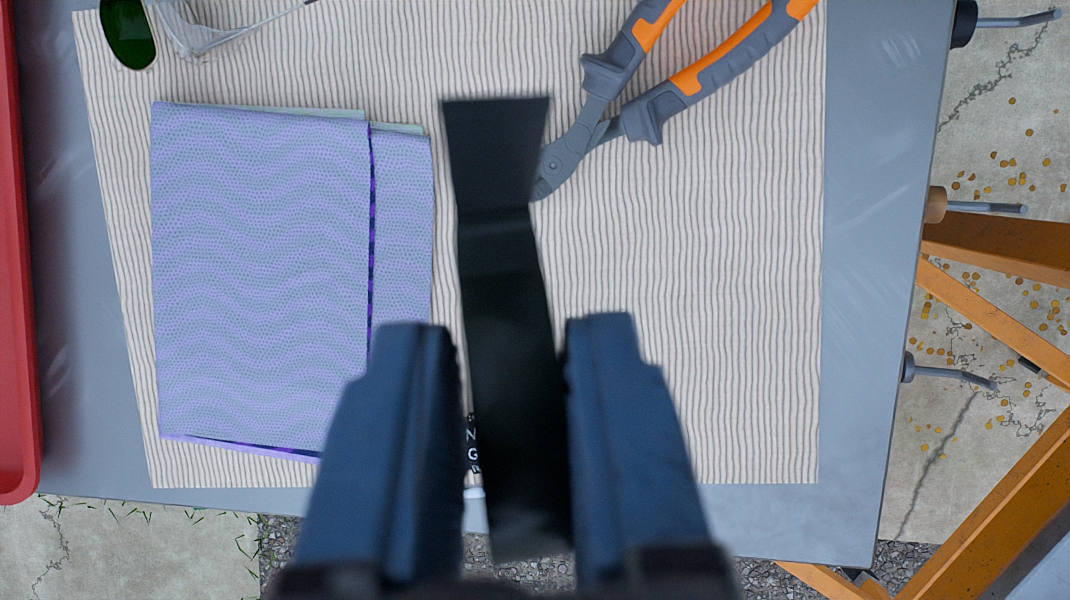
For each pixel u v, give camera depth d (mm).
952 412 1287
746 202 382
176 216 402
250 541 1497
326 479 79
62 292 441
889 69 366
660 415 85
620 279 397
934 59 363
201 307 414
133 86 406
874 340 393
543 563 1433
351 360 410
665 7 345
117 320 441
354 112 387
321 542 73
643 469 78
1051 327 1240
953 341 1263
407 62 387
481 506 439
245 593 1523
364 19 385
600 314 103
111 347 445
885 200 379
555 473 97
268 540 1492
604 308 401
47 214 432
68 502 1527
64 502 1528
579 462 83
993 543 405
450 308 411
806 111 370
